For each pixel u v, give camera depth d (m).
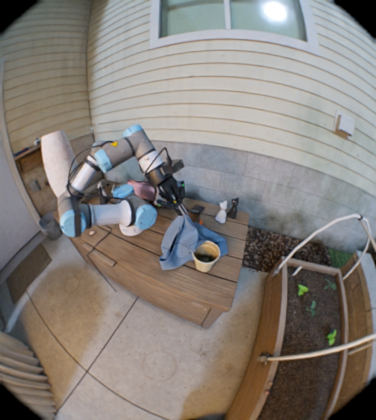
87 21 0.556
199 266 0.485
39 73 0.590
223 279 0.479
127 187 0.578
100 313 0.764
